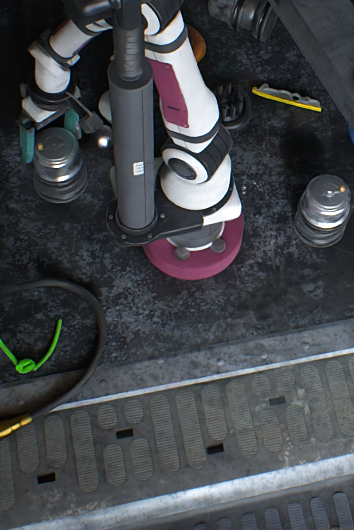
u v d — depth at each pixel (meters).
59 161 1.662
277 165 1.851
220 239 1.712
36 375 1.609
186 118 1.396
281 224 1.796
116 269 1.712
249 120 1.888
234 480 1.590
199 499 1.584
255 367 1.665
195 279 1.721
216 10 1.928
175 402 1.626
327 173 1.858
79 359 1.631
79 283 1.691
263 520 1.651
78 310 1.669
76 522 1.536
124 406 1.610
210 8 1.930
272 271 1.751
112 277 1.704
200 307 1.701
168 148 1.476
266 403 1.647
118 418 1.602
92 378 1.617
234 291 1.724
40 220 1.734
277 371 1.674
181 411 1.619
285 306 1.724
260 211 1.802
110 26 1.317
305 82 1.946
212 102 1.410
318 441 1.629
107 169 1.798
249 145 1.862
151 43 1.294
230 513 1.649
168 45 1.290
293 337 1.698
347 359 1.701
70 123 1.682
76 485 1.545
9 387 1.592
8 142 1.795
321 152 1.877
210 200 1.557
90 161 1.801
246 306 1.714
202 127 1.413
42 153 1.661
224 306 1.708
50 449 1.563
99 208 1.760
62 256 1.709
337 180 1.716
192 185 1.526
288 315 1.717
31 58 1.884
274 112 1.904
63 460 1.558
